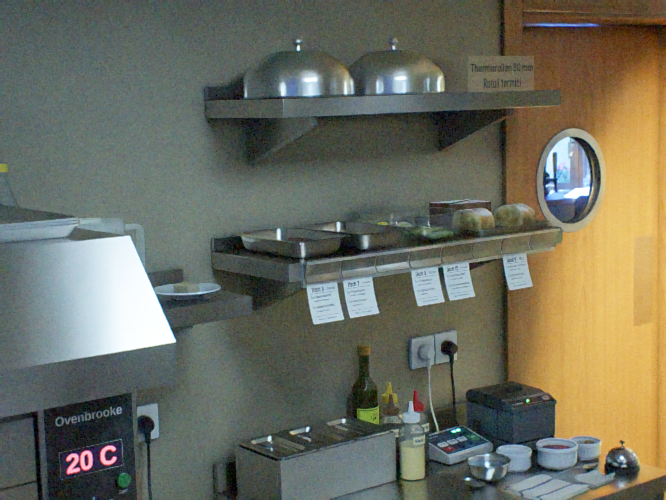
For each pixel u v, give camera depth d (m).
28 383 1.562
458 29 3.145
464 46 3.164
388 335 3.086
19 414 1.712
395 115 3.038
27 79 2.434
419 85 2.707
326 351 2.966
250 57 2.757
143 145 2.608
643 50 3.972
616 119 3.918
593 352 3.946
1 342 1.563
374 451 2.790
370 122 2.990
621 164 3.952
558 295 3.817
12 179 2.432
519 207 2.986
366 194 3.002
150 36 2.596
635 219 4.020
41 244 1.696
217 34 2.698
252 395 2.841
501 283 3.324
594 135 3.858
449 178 3.171
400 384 3.126
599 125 3.869
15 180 2.436
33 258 1.665
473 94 2.782
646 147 4.024
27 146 2.446
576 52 3.772
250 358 2.828
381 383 3.085
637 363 4.092
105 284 1.696
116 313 1.674
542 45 3.676
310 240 2.557
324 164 2.914
